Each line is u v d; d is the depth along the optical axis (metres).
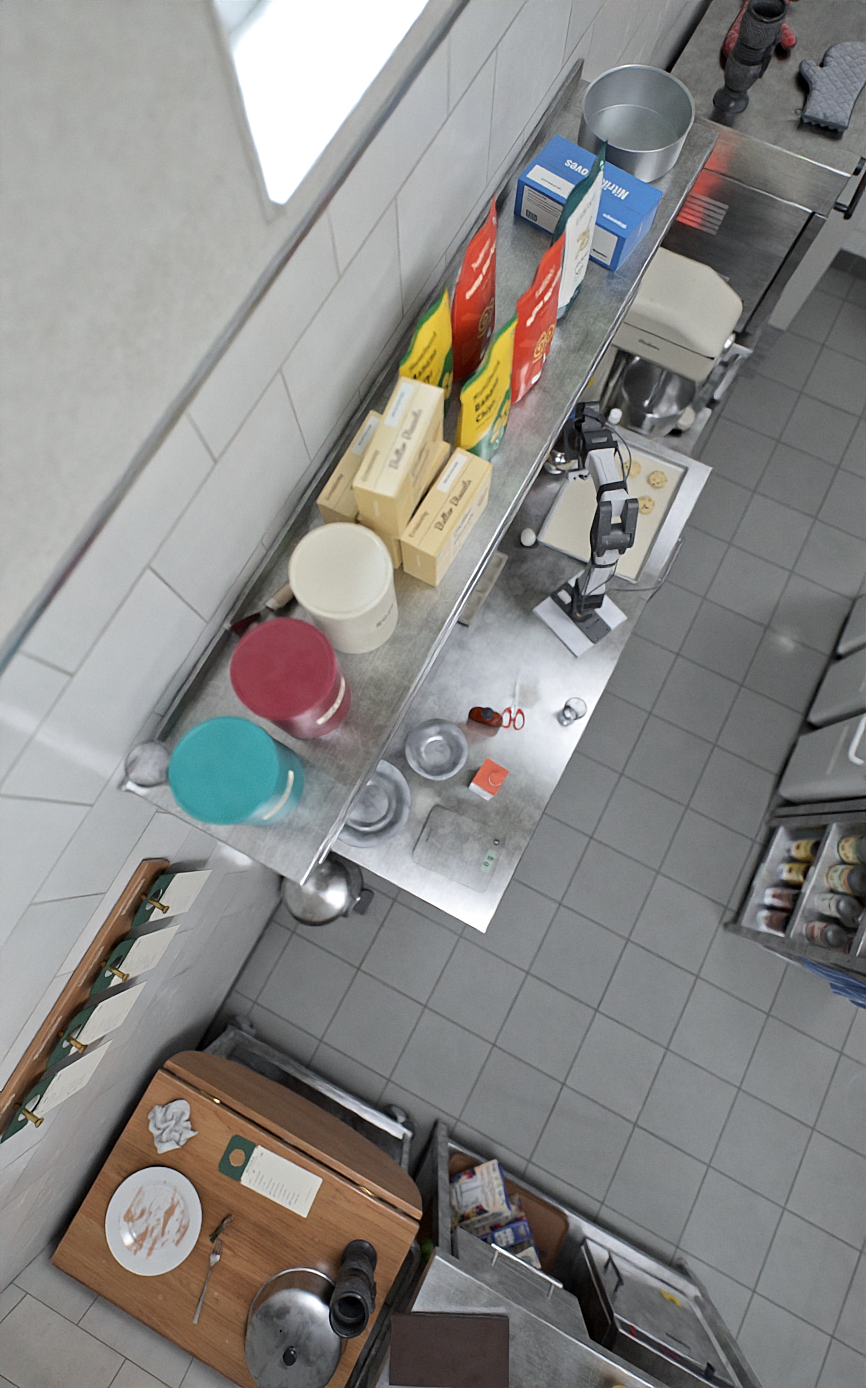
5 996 0.904
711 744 2.703
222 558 0.876
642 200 1.077
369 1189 1.713
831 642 2.796
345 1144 1.832
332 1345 1.556
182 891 1.277
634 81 1.164
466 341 0.999
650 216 1.102
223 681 0.972
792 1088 2.426
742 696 2.747
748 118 1.692
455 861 1.714
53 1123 1.339
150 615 0.784
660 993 2.499
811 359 3.096
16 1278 1.632
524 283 1.121
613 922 2.555
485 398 0.889
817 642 2.796
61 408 0.535
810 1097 2.420
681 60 1.735
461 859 1.715
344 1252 1.655
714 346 1.827
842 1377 2.234
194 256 0.587
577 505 1.948
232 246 0.625
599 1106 2.416
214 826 0.926
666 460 1.968
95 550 0.643
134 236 0.520
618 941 2.539
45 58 0.402
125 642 0.764
